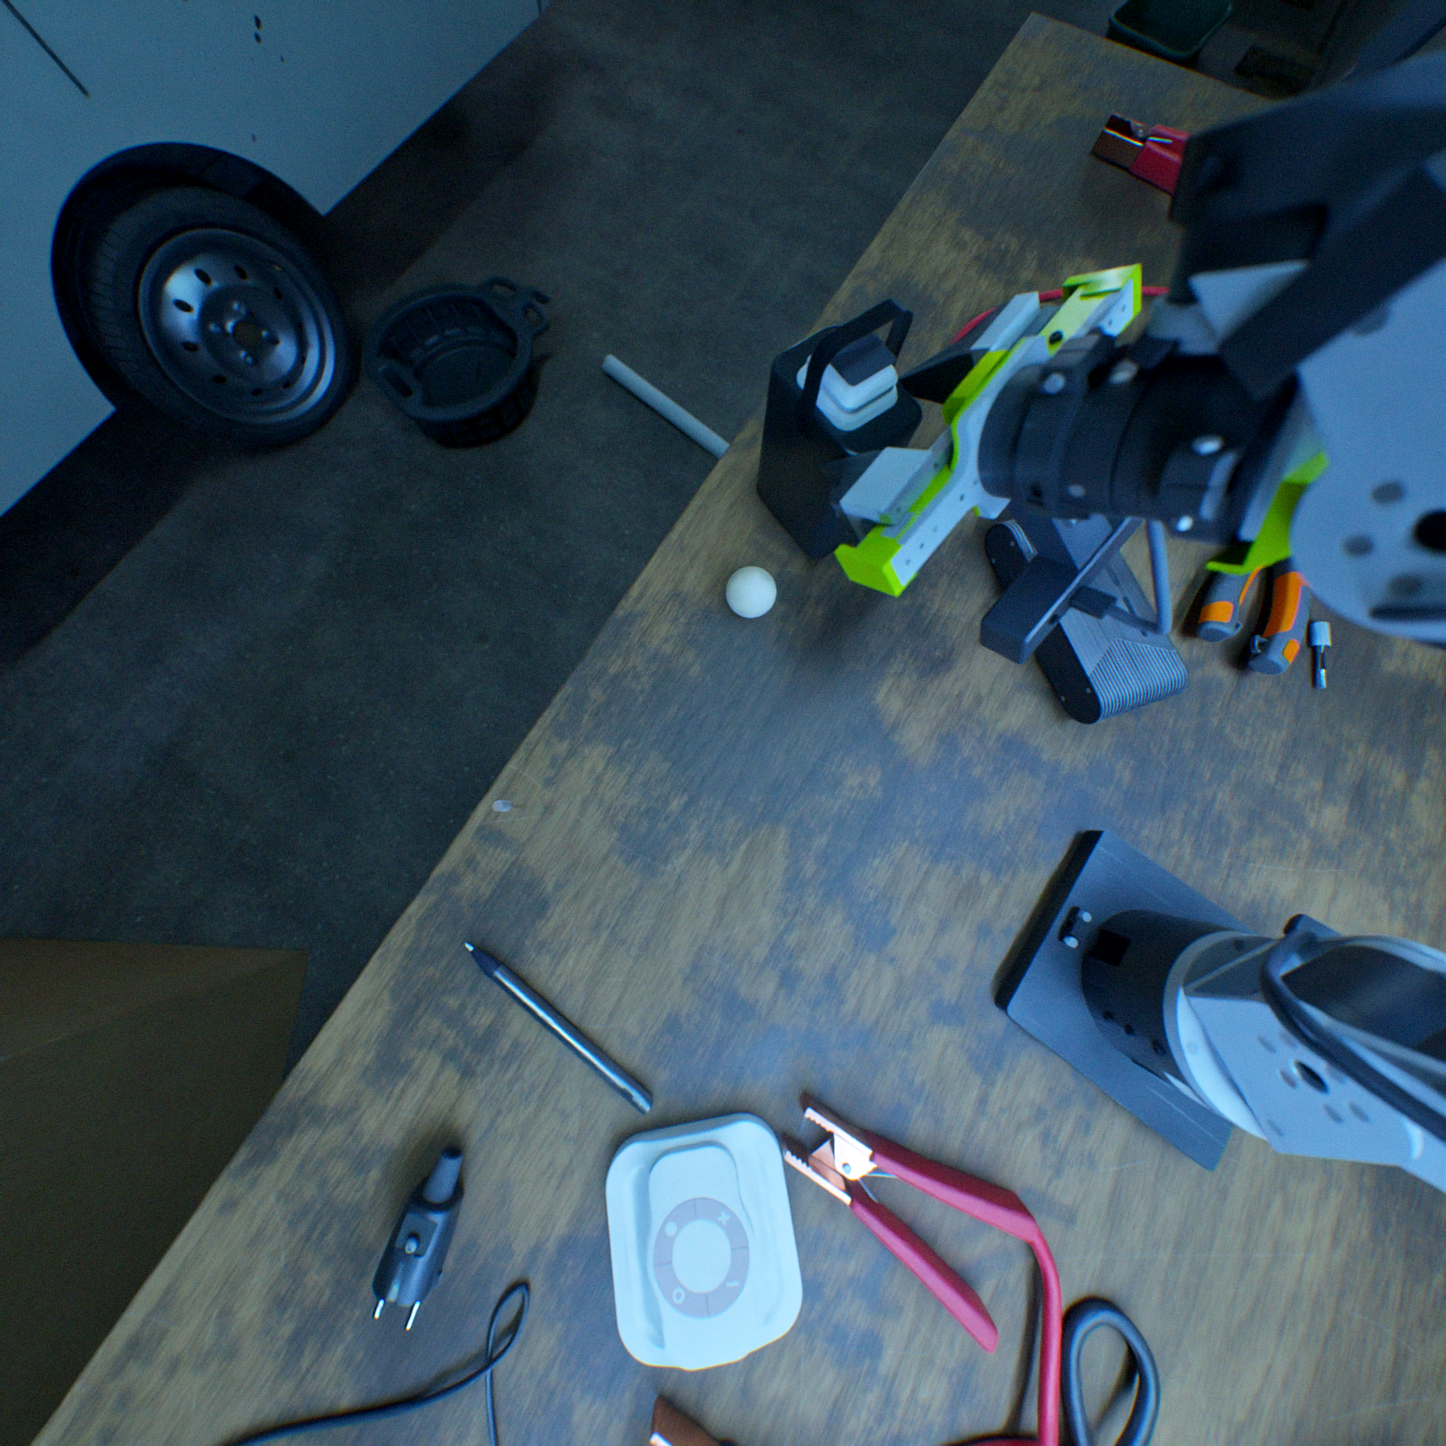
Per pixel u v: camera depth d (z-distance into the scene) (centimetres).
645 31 192.9
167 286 108.3
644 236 167.8
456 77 129.8
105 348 105.8
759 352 156.7
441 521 141.5
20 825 120.9
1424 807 36.2
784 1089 31.6
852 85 186.6
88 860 119.1
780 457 34.8
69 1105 72.2
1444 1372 28.6
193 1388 27.9
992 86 54.3
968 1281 29.4
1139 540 41.2
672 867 34.8
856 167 176.4
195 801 122.6
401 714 128.2
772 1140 30.2
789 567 40.3
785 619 39.2
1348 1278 29.6
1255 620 39.6
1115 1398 28.2
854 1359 28.5
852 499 24.8
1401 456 11.8
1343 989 20.2
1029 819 35.7
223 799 122.7
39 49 78.9
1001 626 26.3
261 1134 30.8
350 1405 27.8
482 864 34.7
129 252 99.2
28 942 111.5
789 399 30.1
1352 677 38.5
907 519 23.4
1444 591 12.0
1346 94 11.1
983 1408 28.0
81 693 128.8
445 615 134.8
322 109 110.5
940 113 183.4
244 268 116.7
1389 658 38.9
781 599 39.6
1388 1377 28.5
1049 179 51.0
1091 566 25.8
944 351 27.9
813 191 173.4
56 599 134.9
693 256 165.9
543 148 177.3
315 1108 31.2
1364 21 180.6
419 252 165.3
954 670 38.4
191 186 104.8
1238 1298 29.3
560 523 141.7
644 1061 31.9
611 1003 32.7
